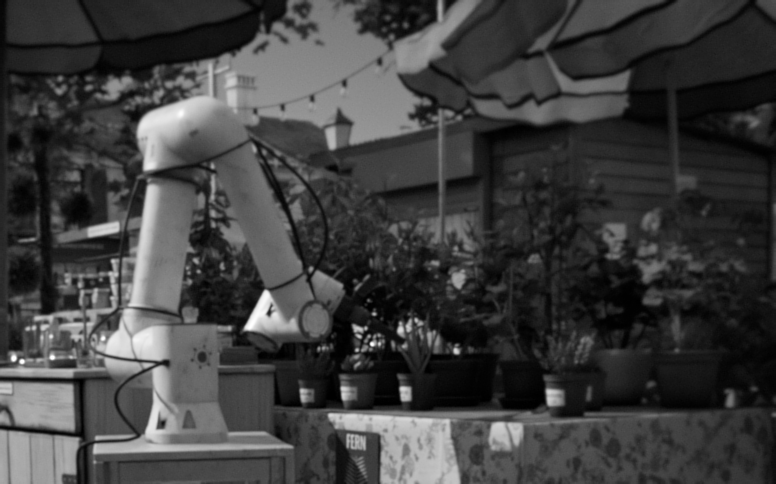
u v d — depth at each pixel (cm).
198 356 223.0
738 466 263.2
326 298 249.7
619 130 985.6
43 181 509.7
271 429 287.2
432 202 1091.7
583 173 288.9
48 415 273.7
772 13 460.1
